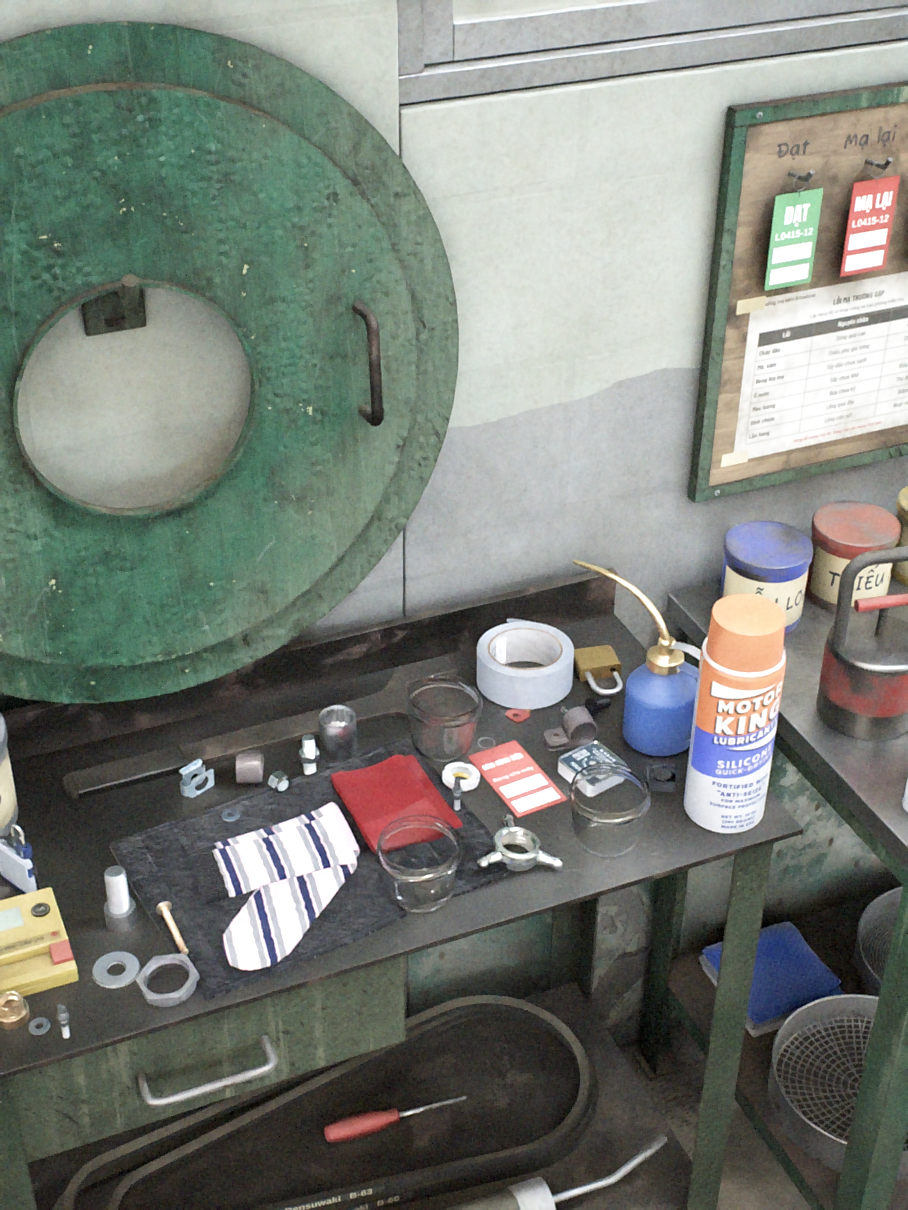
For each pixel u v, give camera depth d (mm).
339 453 1723
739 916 1796
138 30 1474
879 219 1883
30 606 1665
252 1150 2139
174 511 1680
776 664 1619
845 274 1906
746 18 1755
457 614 1948
